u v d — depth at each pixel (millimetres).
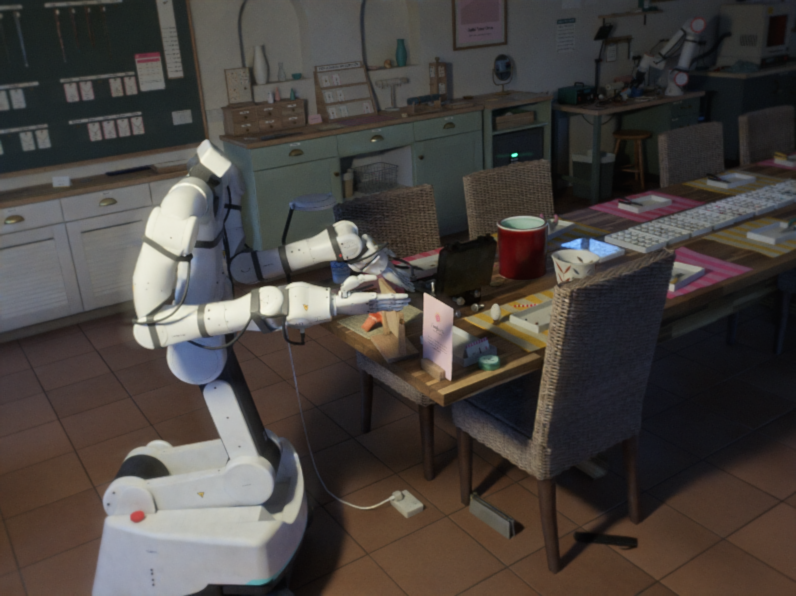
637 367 2455
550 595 2424
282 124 5143
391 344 2377
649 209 3578
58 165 4572
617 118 7104
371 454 3202
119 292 4695
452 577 2520
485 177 3372
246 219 5102
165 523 2253
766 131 4414
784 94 7361
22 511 2974
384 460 3157
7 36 4260
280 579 2266
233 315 1911
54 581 2605
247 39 5164
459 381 2170
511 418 2506
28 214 4295
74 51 4463
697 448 3115
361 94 5487
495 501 2872
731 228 3272
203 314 1920
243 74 4973
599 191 6471
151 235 1829
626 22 6834
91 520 2899
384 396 3644
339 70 5426
